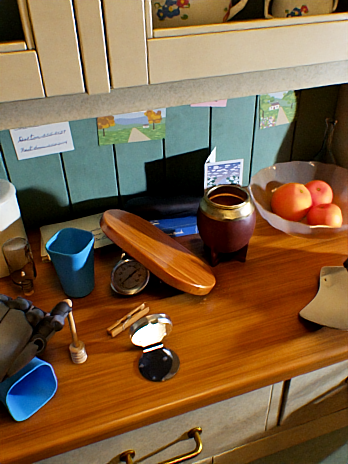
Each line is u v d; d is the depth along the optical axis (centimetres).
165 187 91.4
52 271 75.3
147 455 62.0
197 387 55.9
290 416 69.7
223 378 56.9
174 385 56.2
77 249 70.5
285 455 79.9
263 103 87.6
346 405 75.0
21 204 82.6
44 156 78.9
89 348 61.4
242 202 74.9
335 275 70.1
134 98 54.5
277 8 63.4
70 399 54.9
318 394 68.8
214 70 53.9
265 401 64.5
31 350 46.2
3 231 70.1
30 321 46.4
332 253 77.7
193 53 51.9
